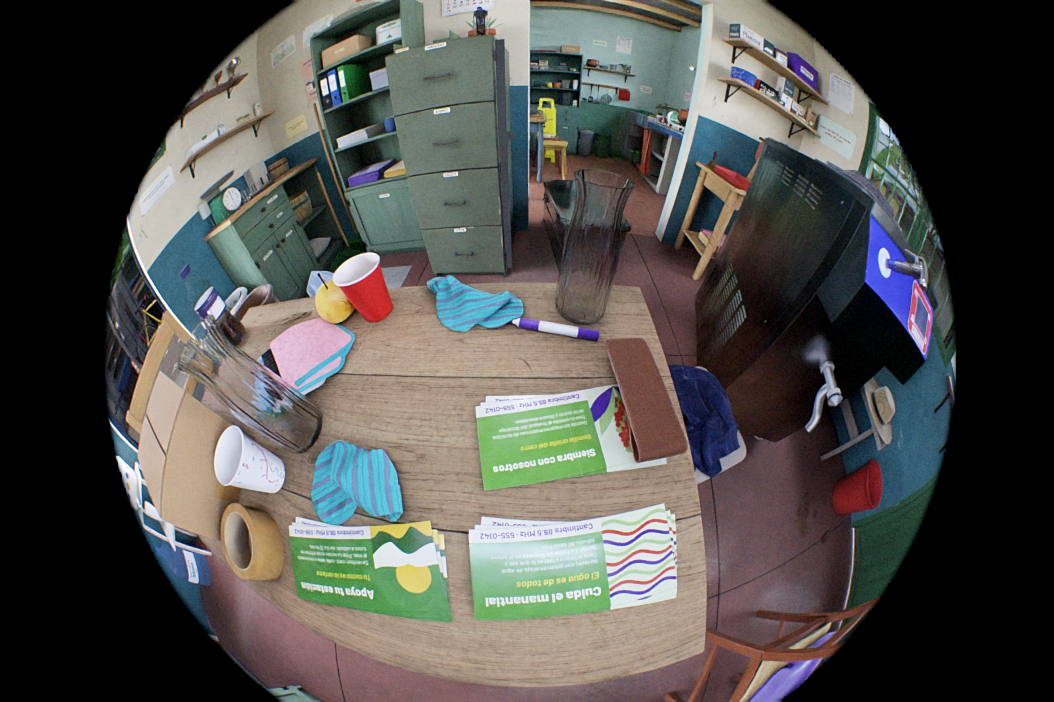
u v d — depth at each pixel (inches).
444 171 40.08
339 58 21.66
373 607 6.44
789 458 34.60
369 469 9.45
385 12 16.10
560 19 66.93
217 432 7.30
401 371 13.28
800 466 33.15
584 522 9.15
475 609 7.00
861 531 16.62
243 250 34.49
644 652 5.54
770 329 22.46
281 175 44.36
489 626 6.66
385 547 8.17
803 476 31.80
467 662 5.52
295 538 7.50
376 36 21.53
